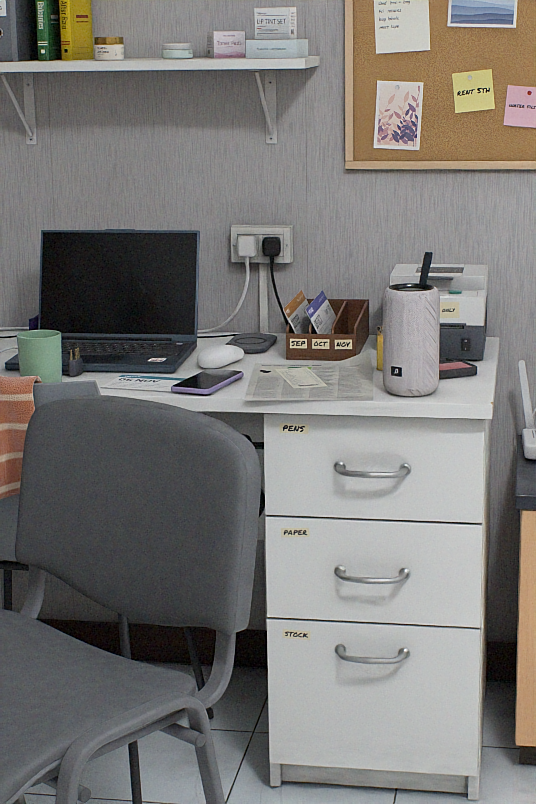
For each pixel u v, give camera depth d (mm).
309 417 2559
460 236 2997
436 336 2513
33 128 3086
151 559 2223
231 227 3070
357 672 2657
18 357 2804
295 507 2602
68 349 2873
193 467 2152
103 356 2800
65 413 2327
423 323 2488
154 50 3010
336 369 2734
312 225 3042
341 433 2556
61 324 2962
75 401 2323
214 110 3019
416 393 2519
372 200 3009
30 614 2398
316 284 3070
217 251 3087
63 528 2338
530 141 2920
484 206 2975
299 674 2677
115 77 3036
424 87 2928
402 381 2513
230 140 3028
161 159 3061
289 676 2681
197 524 2144
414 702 2653
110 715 1971
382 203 3007
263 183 3038
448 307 2763
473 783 2693
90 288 2957
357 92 2952
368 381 2642
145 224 3099
